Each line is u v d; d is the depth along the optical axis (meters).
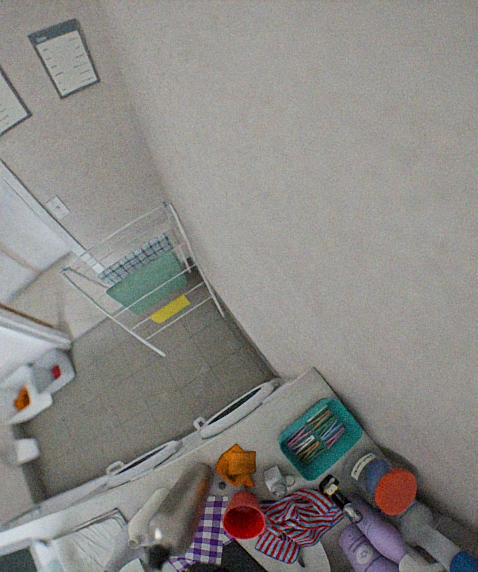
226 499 0.361
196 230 0.884
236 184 0.345
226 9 0.099
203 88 0.226
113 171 0.755
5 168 0.401
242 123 0.223
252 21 0.097
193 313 1.580
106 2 0.191
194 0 0.105
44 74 0.287
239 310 1.092
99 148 0.630
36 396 1.059
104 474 0.968
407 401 0.224
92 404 1.234
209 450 0.433
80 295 1.711
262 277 0.512
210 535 0.301
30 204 0.569
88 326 1.553
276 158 0.220
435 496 0.210
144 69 0.313
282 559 0.244
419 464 0.239
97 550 0.237
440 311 0.132
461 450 0.135
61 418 1.152
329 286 0.284
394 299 0.182
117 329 1.535
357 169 0.142
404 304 0.171
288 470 0.395
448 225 0.096
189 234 1.111
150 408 1.241
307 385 0.504
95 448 1.064
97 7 0.218
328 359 0.424
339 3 0.051
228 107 0.219
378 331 0.230
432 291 0.133
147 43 0.226
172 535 0.161
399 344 0.202
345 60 0.081
